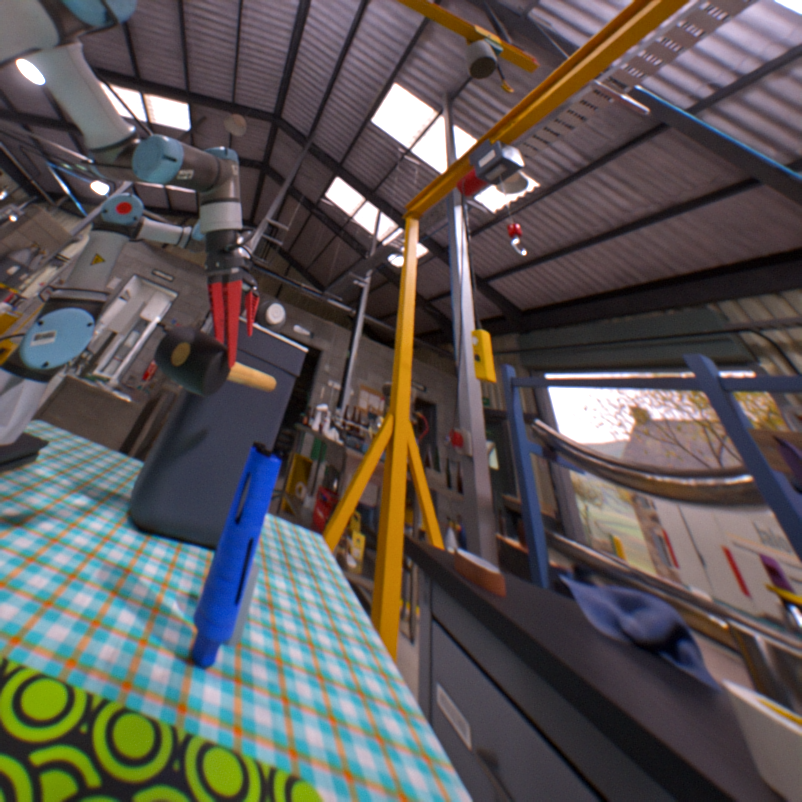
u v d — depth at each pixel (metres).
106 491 0.519
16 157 9.008
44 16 0.210
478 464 1.471
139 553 0.396
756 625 0.780
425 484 1.126
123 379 5.027
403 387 1.309
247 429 0.557
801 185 3.109
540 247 5.355
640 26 0.975
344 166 7.314
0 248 3.576
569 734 0.350
